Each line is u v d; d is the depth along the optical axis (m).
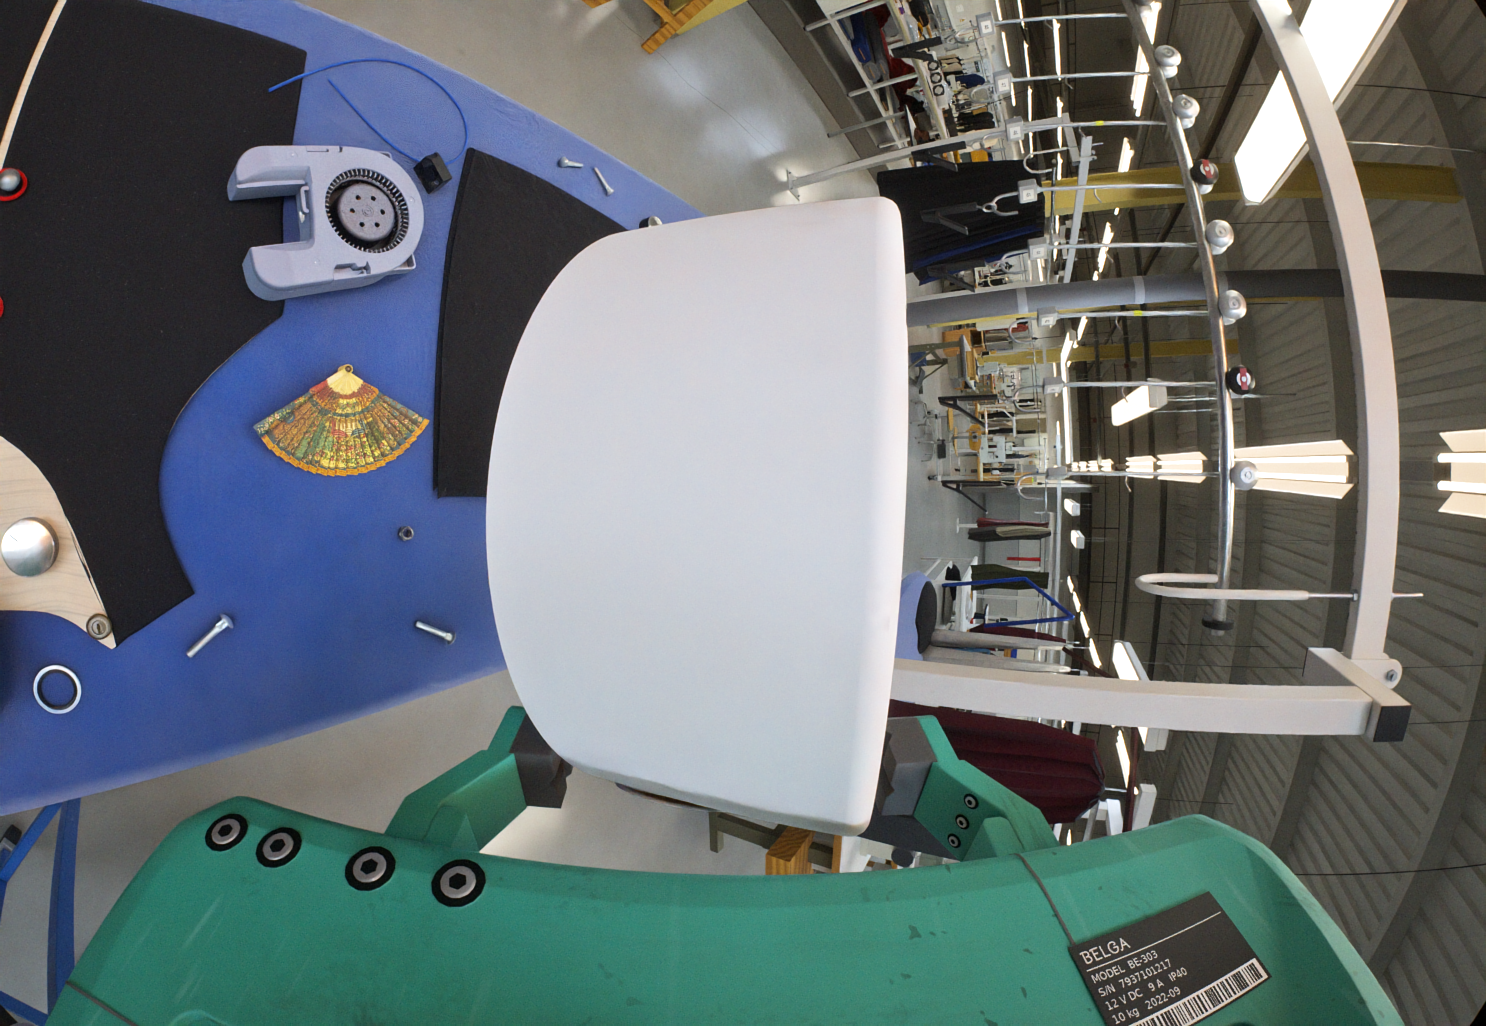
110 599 0.246
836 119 4.452
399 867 0.064
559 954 0.055
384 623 0.431
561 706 0.089
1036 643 2.266
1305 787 4.566
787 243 0.080
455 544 0.495
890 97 5.323
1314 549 5.396
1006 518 16.572
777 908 0.063
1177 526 13.178
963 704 0.667
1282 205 5.165
